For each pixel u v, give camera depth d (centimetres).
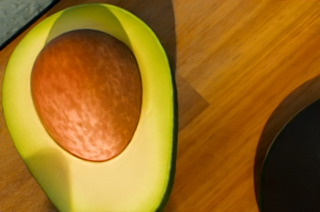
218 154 18.0
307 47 18.9
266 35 19.7
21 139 16.0
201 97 19.3
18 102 16.7
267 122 18.0
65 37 15.1
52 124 14.6
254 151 17.7
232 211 17.0
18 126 16.3
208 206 17.3
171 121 14.7
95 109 14.0
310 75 18.3
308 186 15.8
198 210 17.4
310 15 19.5
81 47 14.6
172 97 15.0
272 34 19.6
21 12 24.3
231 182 17.4
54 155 15.4
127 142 14.8
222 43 20.1
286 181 16.1
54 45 15.0
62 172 15.0
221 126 18.5
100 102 14.0
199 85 19.6
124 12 17.1
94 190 14.4
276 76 18.7
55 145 15.5
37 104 15.0
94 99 14.0
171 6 21.8
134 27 16.7
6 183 20.3
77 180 14.7
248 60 19.4
